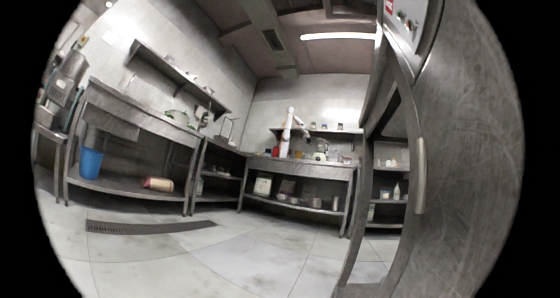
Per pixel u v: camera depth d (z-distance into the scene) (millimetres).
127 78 808
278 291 437
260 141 2756
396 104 265
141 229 543
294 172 1664
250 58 2612
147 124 756
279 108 2821
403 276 58
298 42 2055
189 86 1526
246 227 1312
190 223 996
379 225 1139
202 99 1858
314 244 1092
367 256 780
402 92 154
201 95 1744
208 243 773
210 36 1731
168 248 519
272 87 3062
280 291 438
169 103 1415
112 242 252
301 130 2048
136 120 665
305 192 1947
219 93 2224
